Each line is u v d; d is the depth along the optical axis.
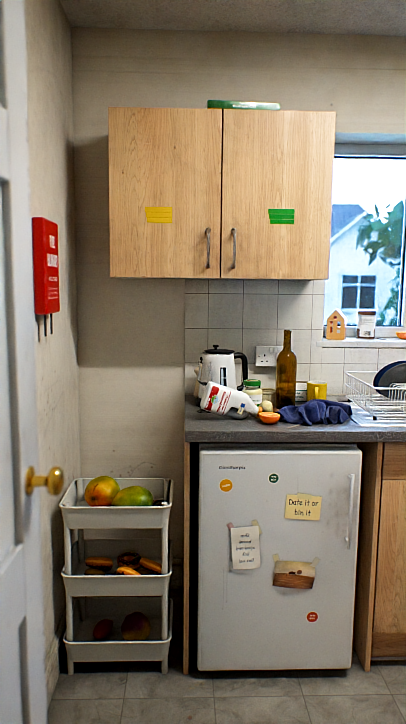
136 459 2.449
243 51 2.226
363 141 2.421
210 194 1.999
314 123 1.977
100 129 2.249
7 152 0.890
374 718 1.779
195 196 1.998
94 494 1.984
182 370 2.400
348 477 1.841
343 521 1.873
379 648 2.052
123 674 1.968
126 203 1.993
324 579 1.901
